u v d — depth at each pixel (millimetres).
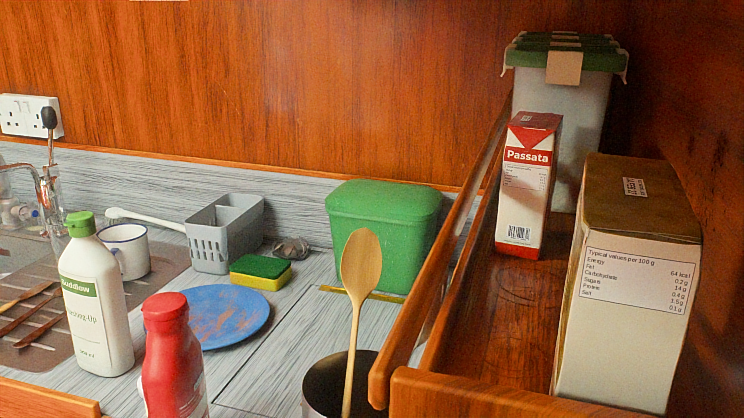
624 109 836
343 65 1033
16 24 1211
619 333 231
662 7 680
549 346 433
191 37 1102
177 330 590
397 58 1000
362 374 609
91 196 1311
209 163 1183
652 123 674
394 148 1058
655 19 708
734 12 460
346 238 983
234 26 1069
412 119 1030
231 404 737
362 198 962
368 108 1047
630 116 792
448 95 996
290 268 1042
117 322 760
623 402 240
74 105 1239
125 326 775
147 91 1173
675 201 250
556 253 584
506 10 922
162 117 1184
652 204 246
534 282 526
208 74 1119
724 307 424
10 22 1214
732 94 447
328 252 1155
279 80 1079
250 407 733
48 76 1233
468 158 1024
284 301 976
